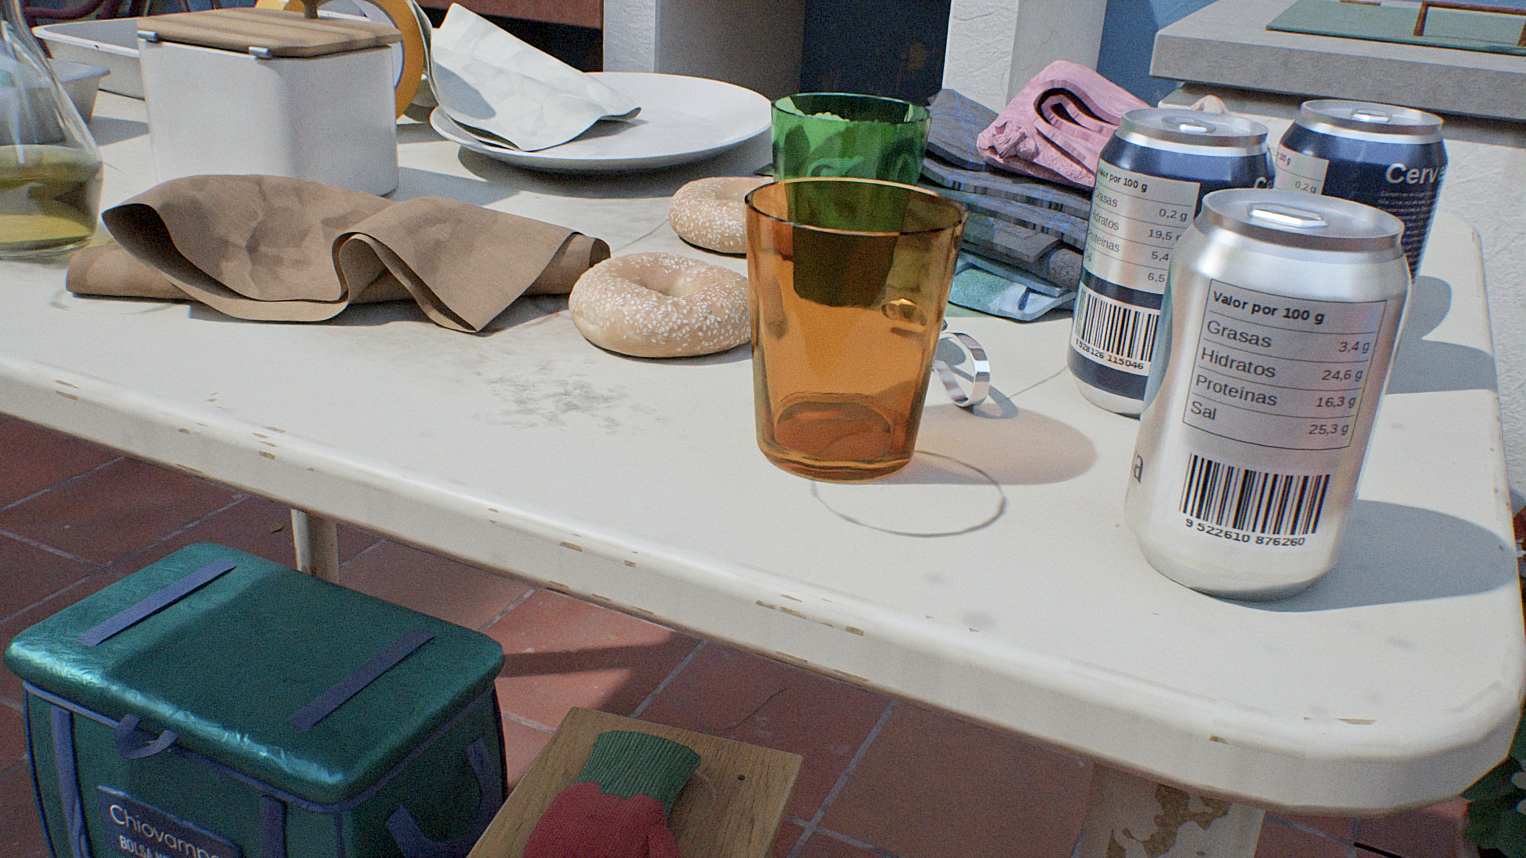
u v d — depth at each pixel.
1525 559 0.877
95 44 0.982
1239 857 0.442
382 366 0.537
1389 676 0.369
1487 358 0.627
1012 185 0.663
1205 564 0.394
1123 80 2.508
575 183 0.837
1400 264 0.366
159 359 0.531
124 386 0.505
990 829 1.346
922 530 0.433
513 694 1.511
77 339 0.546
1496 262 1.580
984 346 0.600
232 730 0.985
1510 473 1.654
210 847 1.025
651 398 0.522
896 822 1.348
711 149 0.840
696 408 0.515
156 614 1.119
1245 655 0.374
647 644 1.620
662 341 0.550
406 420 0.490
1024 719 0.373
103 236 0.678
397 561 1.769
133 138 0.882
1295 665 0.371
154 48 0.721
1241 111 1.648
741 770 1.035
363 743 0.978
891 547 0.421
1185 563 0.398
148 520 1.834
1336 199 0.398
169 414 0.491
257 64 0.694
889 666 0.387
